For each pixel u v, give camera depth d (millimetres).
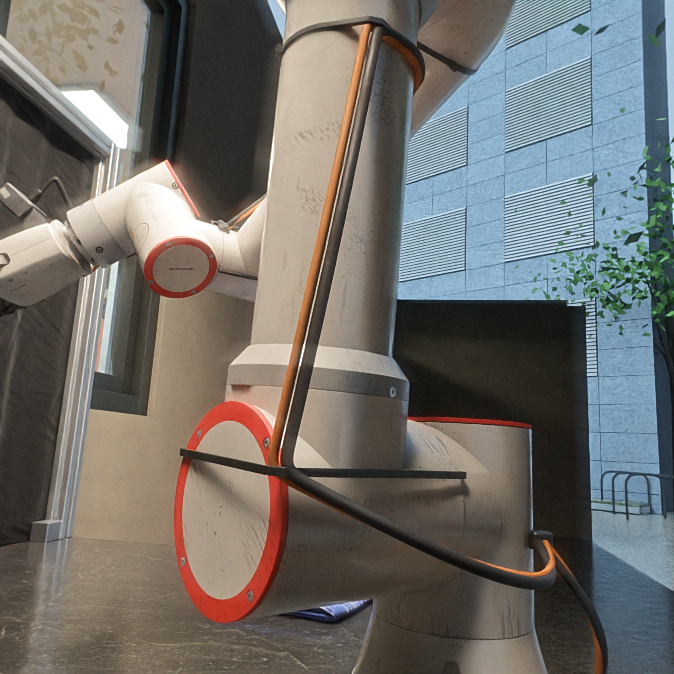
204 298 2148
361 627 708
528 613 409
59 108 1186
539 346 7922
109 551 1107
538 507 7548
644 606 4153
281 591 297
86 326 1293
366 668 413
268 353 337
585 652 3065
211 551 330
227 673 548
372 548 326
